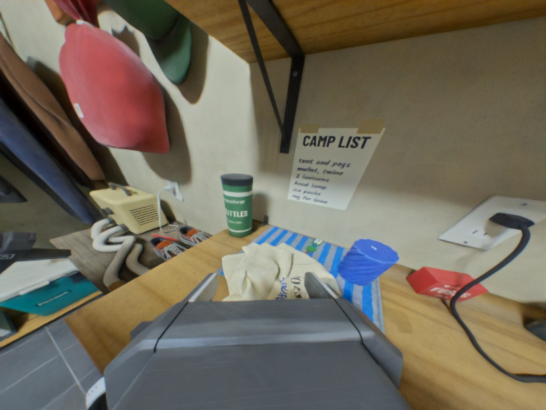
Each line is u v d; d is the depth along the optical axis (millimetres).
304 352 52
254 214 495
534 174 193
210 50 283
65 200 622
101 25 359
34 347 677
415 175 248
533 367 190
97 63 270
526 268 251
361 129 246
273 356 51
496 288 288
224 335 56
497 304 271
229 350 52
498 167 203
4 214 783
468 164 214
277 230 442
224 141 385
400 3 137
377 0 136
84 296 856
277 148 331
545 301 264
